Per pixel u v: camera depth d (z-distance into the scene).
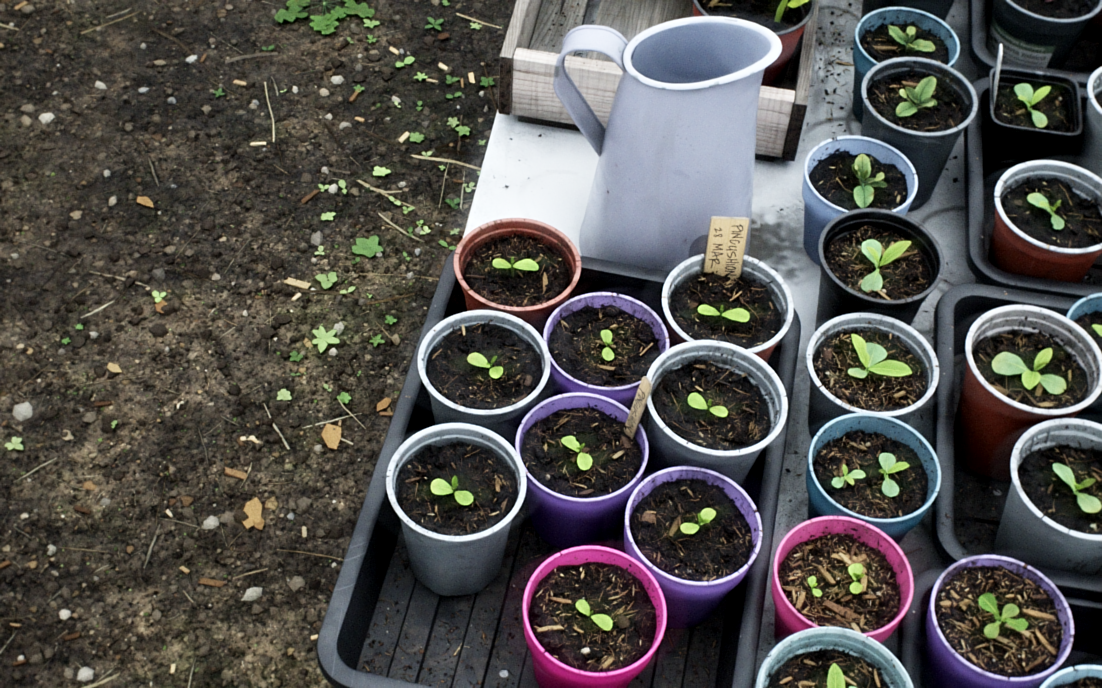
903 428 1.019
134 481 1.938
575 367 1.042
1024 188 1.167
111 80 2.402
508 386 1.018
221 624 1.819
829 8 1.407
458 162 2.317
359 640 0.973
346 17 2.520
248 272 2.164
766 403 1.019
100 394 2.019
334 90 2.410
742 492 0.972
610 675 0.889
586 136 1.131
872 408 1.043
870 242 1.114
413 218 2.243
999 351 1.050
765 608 1.013
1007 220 1.125
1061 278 1.142
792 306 1.063
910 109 1.195
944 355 1.083
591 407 1.016
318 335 2.096
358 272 2.173
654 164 1.091
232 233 2.208
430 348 1.031
